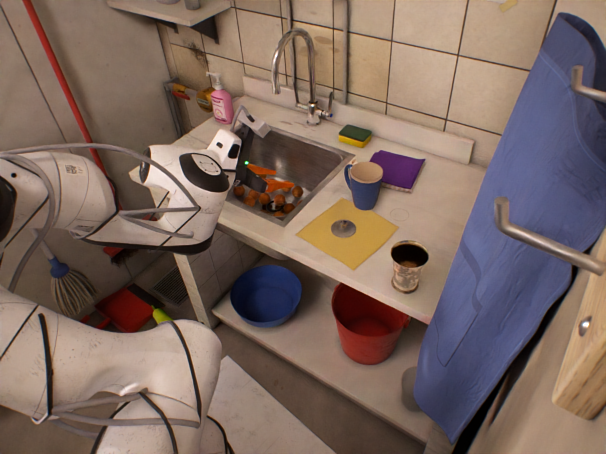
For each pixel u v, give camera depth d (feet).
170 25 5.923
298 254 3.895
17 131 5.184
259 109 5.645
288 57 5.224
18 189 1.932
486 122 4.329
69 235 6.260
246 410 3.033
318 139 5.115
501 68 3.952
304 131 5.245
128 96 6.228
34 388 1.591
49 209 1.974
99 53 5.655
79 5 5.240
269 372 6.265
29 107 5.197
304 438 2.886
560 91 1.599
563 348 1.259
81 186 2.119
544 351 1.695
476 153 4.588
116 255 6.771
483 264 2.283
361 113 5.028
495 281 2.069
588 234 1.641
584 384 0.625
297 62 5.193
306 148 5.139
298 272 6.957
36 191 1.985
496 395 3.819
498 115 4.221
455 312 2.584
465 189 4.392
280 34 5.092
